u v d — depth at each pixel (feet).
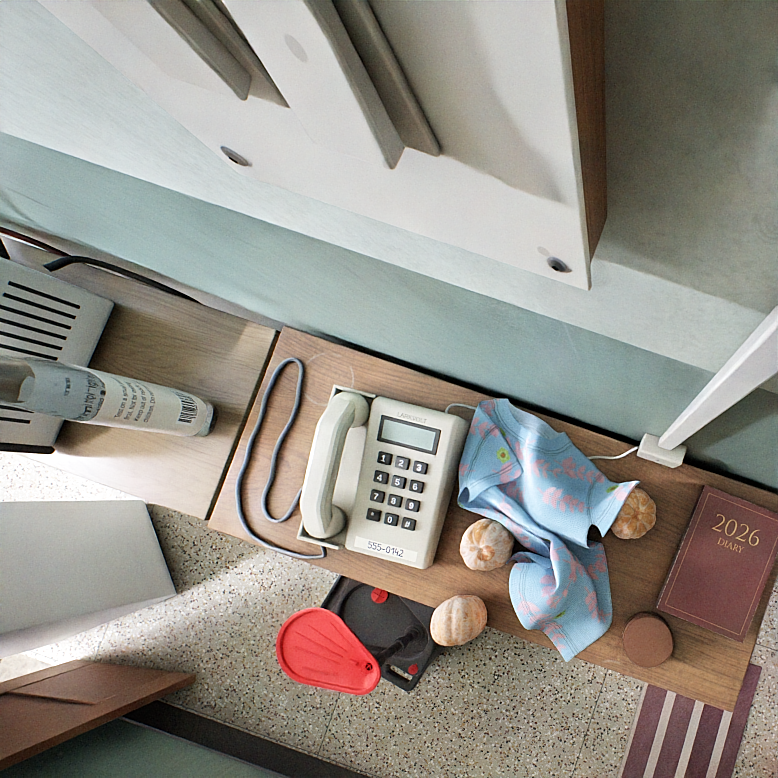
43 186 0.945
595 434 1.656
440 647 4.049
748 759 4.315
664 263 0.422
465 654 4.373
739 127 0.255
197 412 1.670
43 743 3.181
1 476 4.474
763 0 0.192
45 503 3.578
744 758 4.315
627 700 4.345
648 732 4.310
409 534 1.541
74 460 1.775
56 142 0.657
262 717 4.357
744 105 0.241
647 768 4.296
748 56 0.216
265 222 0.691
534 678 4.359
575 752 4.326
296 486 1.654
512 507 1.498
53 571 3.453
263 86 0.246
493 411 1.641
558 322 0.686
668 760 4.299
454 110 0.224
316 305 1.219
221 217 0.741
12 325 1.516
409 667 3.801
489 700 4.352
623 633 1.577
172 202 0.751
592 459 1.652
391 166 0.236
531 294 0.611
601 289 0.522
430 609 3.838
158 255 1.286
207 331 1.795
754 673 4.329
